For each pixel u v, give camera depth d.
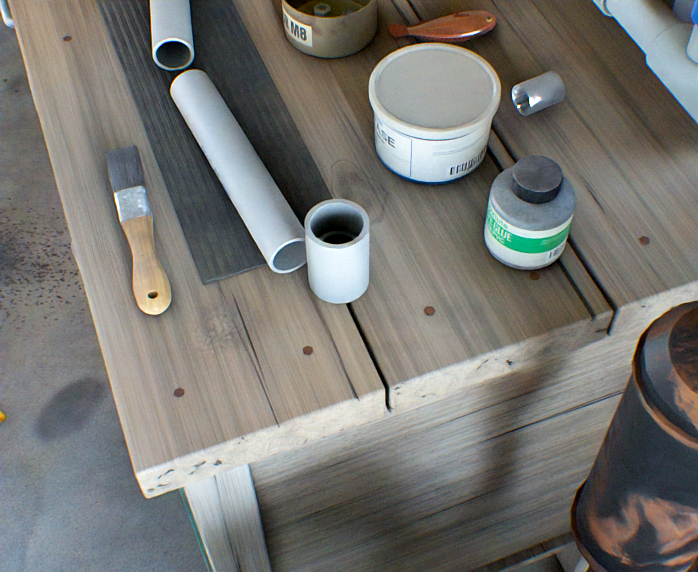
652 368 0.611
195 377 0.787
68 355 1.821
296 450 0.896
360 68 1.010
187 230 0.876
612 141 0.942
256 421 0.762
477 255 0.859
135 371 0.791
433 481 1.072
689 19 0.922
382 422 0.917
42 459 1.693
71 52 1.030
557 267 0.850
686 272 0.846
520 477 1.161
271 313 0.824
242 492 0.887
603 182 0.910
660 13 0.883
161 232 0.879
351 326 0.815
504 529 1.286
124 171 0.909
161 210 0.895
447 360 0.794
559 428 1.089
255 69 1.005
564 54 1.020
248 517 0.932
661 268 0.849
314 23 0.984
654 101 0.975
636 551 0.742
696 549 0.739
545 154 0.933
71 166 0.930
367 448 0.948
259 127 0.953
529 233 0.805
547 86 0.943
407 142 0.870
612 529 0.743
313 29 0.990
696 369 0.599
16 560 1.584
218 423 0.761
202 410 0.769
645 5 0.892
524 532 1.327
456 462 1.055
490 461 1.088
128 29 1.047
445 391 0.817
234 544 0.968
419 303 0.829
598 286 0.845
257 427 0.759
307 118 0.966
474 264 0.853
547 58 1.016
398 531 1.149
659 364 0.608
